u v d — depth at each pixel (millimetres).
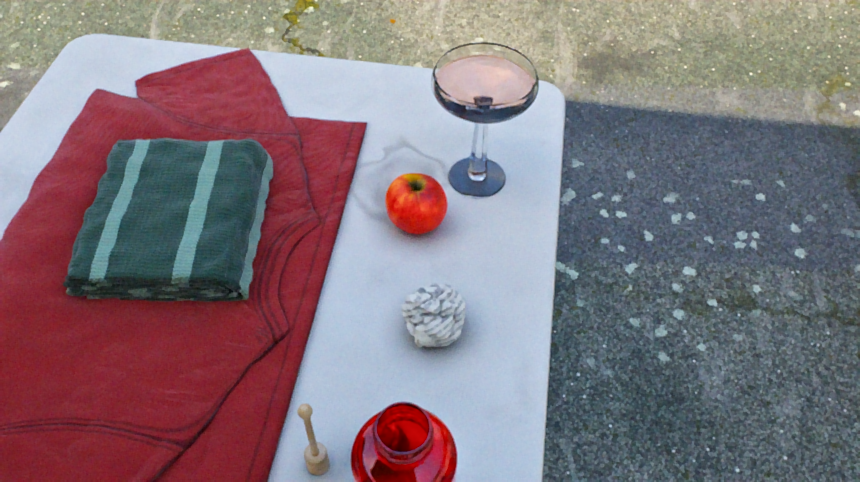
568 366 1597
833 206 1894
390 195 827
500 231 862
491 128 971
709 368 1598
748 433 1506
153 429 695
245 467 676
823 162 1992
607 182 1937
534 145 952
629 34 2337
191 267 762
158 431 695
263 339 756
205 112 970
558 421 1517
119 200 821
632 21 2380
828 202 1902
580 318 1673
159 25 2337
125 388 721
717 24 2375
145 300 783
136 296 779
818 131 2068
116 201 818
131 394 718
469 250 844
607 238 1819
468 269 827
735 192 1920
